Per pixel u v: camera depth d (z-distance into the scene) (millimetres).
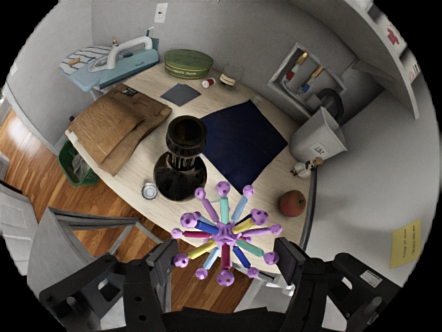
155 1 228
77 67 285
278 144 393
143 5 241
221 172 289
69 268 75
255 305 623
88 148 169
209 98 387
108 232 747
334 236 194
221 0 214
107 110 210
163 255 64
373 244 81
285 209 256
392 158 102
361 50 92
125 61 301
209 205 117
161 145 274
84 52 348
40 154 594
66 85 506
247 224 81
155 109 284
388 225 66
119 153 217
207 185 269
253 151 341
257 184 307
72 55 309
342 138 283
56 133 638
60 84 429
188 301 676
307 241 279
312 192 364
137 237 828
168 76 386
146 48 349
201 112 350
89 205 764
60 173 709
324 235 225
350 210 189
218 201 261
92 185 844
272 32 271
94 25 296
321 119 277
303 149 345
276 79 414
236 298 779
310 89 367
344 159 280
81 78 272
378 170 142
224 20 292
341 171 276
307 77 339
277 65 371
